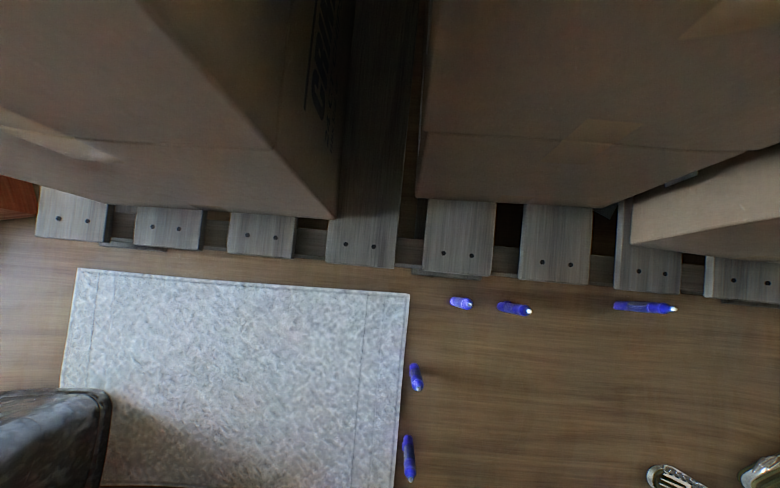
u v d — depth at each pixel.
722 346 0.715
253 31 0.236
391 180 0.599
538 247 0.594
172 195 0.494
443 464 0.705
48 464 0.609
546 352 0.714
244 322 0.713
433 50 0.231
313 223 0.726
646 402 0.710
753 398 0.710
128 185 0.450
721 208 0.420
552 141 0.350
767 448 0.706
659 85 0.245
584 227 0.596
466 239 0.594
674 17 0.191
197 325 0.713
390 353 0.710
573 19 0.192
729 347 0.715
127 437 0.703
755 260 0.581
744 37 0.209
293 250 0.602
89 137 0.291
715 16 0.193
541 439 0.707
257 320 0.713
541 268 0.593
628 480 0.703
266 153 0.303
